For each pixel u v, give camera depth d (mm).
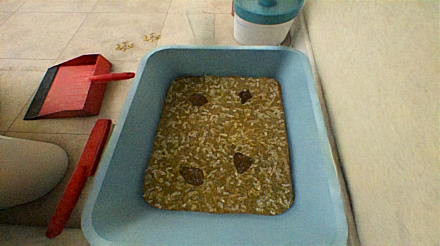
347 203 245
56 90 429
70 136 374
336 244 184
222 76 412
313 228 218
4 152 246
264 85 400
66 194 257
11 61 485
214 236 210
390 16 199
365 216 219
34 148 294
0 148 245
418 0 170
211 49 331
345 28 278
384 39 206
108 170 230
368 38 230
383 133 200
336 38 301
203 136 333
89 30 542
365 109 229
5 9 605
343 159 266
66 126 386
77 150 359
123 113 267
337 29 300
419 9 169
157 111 358
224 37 513
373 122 215
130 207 263
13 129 385
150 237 202
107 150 240
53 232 233
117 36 525
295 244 199
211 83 402
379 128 206
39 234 265
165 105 378
